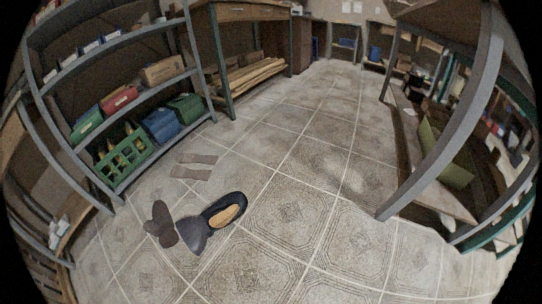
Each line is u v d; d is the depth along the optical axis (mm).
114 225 531
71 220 329
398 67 1722
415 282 287
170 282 389
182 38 959
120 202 603
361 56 2338
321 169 768
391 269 368
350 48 2173
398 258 390
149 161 749
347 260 441
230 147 934
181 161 861
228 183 744
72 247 324
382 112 1142
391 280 336
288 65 1662
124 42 453
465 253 226
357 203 608
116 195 577
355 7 1782
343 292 356
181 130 926
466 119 156
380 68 2257
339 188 677
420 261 342
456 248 288
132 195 685
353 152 835
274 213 619
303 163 806
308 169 775
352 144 882
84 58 272
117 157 637
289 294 380
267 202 659
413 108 788
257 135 1000
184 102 898
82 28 282
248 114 1199
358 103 1259
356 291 347
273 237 543
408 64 1584
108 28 445
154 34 685
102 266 342
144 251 466
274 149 897
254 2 815
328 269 430
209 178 771
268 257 487
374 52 1808
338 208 605
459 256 248
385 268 379
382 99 1272
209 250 506
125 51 631
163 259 456
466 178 281
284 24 1469
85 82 463
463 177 291
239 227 580
